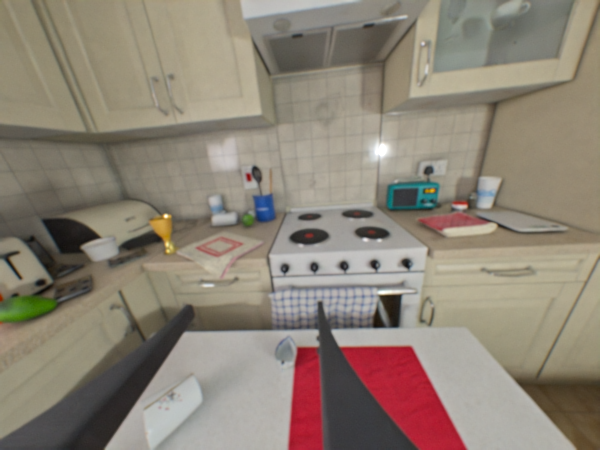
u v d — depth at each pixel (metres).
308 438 0.379
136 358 0.090
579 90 0.697
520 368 0.883
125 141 1.180
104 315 0.645
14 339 0.448
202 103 0.806
